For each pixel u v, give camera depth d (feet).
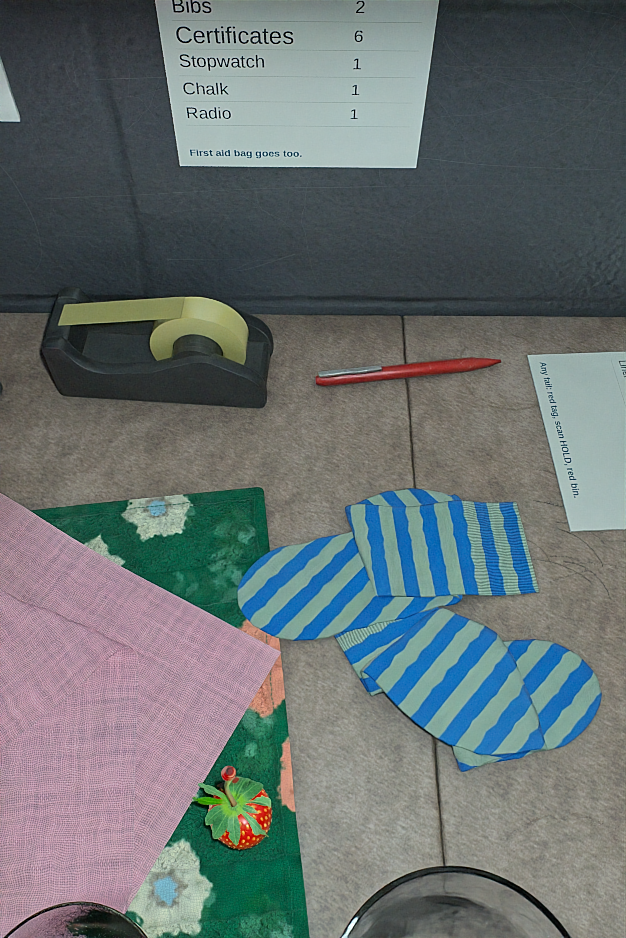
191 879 1.379
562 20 1.458
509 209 1.816
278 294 2.042
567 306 2.076
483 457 1.855
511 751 1.456
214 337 1.806
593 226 1.856
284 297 2.050
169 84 1.553
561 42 1.492
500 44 1.496
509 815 1.451
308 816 1.447
